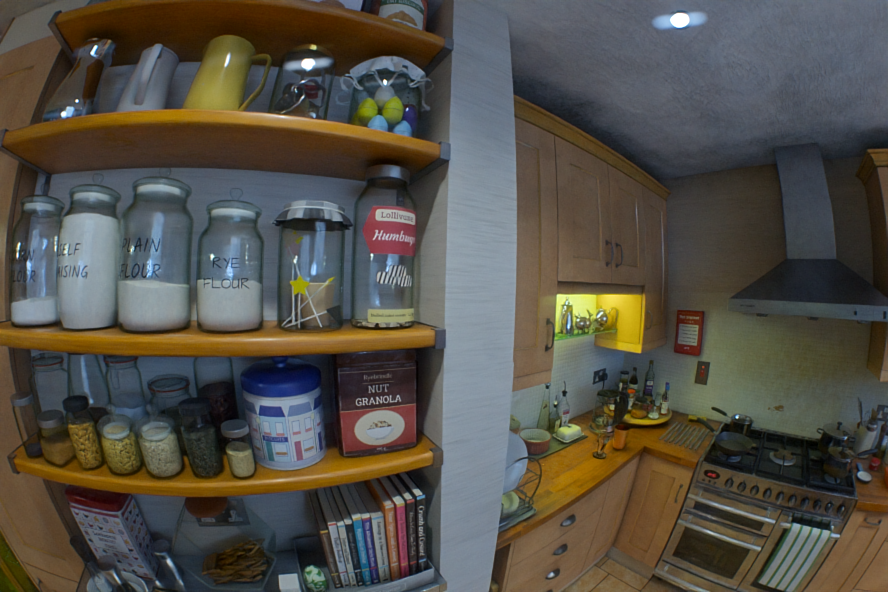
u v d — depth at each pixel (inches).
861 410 20.27
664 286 66.38
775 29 13.08
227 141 16.23
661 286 65.84
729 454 37.54
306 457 18.68
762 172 44.86
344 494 23.18
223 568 16.34
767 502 26.77
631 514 50.72
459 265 23.42
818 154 27.20
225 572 15.80
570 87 38.49
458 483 24.14
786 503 23.40
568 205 44.53
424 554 22.07
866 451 14.06
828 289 25.98
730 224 53.91
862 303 18.93
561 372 64.93
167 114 11.89
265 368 19.03
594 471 44.98
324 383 26.34
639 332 60.75
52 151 8.08
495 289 25.30
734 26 16.45
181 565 15.28
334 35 19.25
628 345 63.11
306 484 17.37
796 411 36.72
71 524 8.24
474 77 23.66
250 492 15.27
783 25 11.78
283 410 17.78
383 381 21.91
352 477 19.11
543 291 41.86
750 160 44.78
